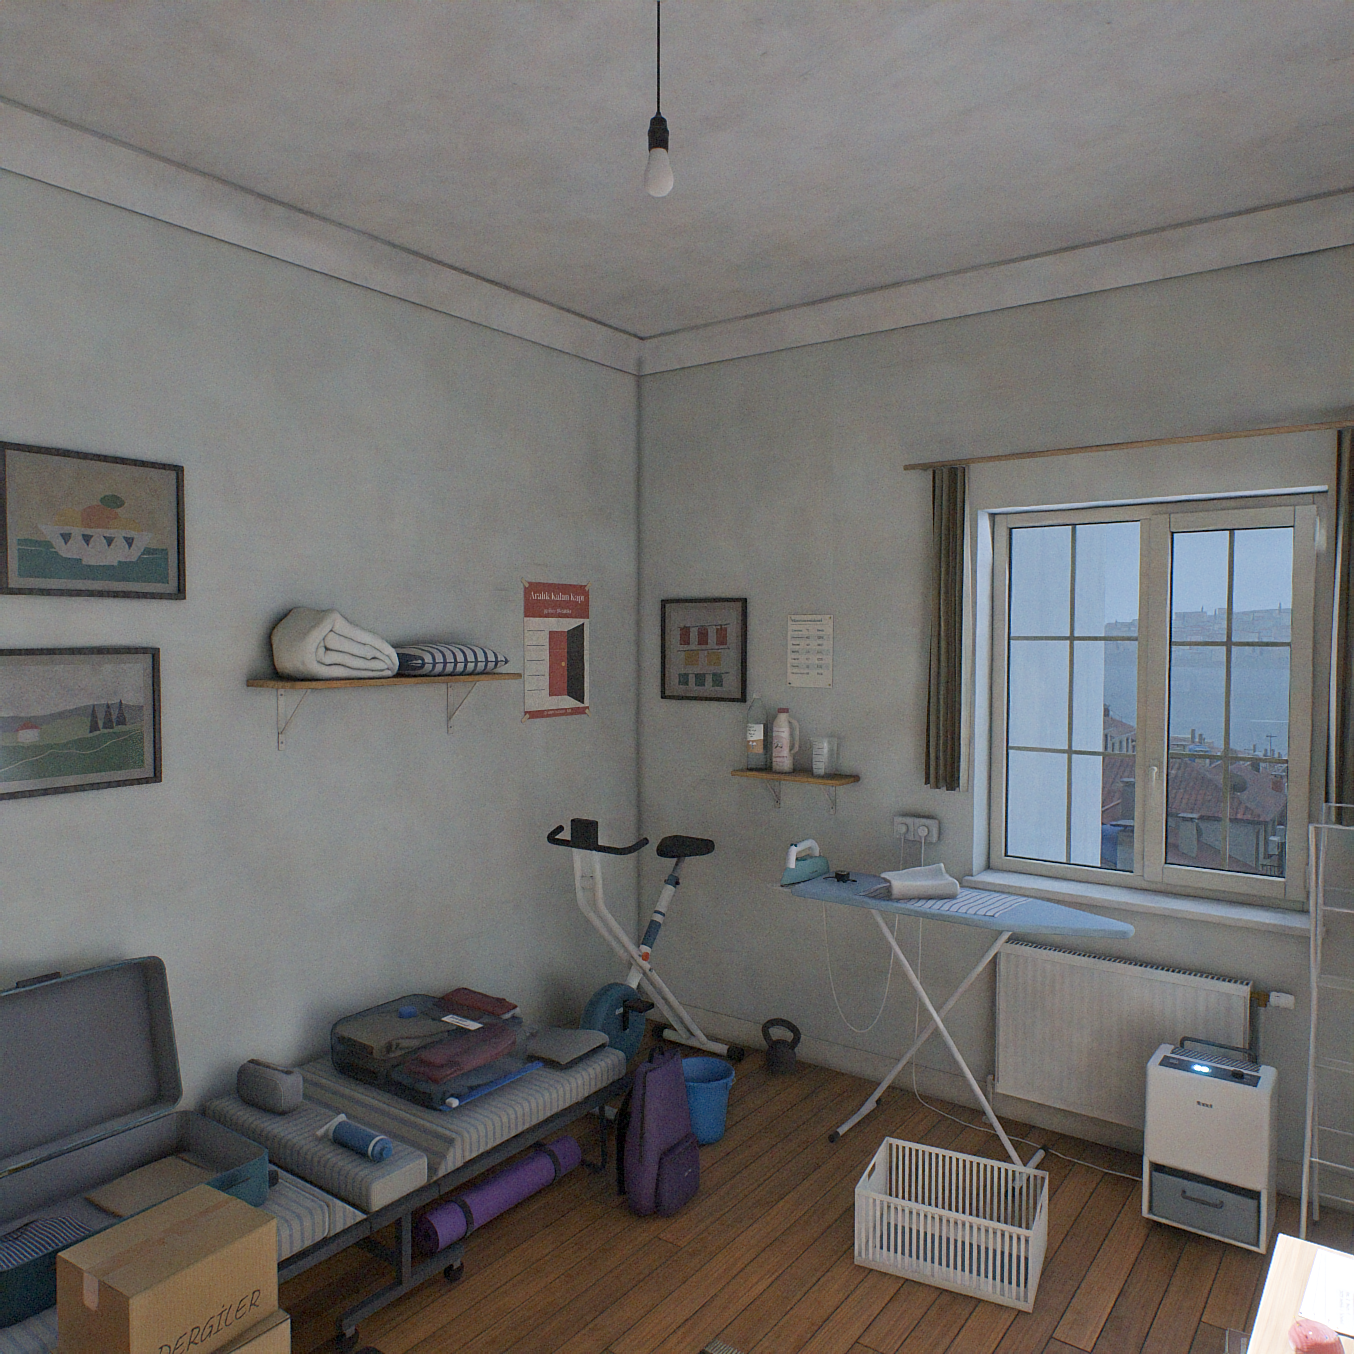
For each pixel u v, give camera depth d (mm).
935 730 3922
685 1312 2752
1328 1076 3261
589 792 4581
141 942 3005
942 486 3886
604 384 4595
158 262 2997
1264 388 3308
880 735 4126
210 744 3160
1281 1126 3341
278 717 3339
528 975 4300
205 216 3079
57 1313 2142
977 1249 3024
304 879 3435
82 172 2798
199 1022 3153
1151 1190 3179
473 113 2637
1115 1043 3539
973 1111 3919
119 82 2493
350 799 3573
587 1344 2627
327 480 3468
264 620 3295
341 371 3501
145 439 2979
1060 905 3732
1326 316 3204
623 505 4722
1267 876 3499
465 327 3938
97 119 2672
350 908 3584
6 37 2305
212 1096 3193
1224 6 2182
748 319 4301
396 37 2302
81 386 2836
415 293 3718
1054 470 3699
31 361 2735
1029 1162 3493
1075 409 3651
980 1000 3917
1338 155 2857
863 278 3849
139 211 2937
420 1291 2837
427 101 2578
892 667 4087
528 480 4229
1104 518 3761
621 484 4707
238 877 3245
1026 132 2730
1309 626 3377
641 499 4798
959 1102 3971
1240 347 3344
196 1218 2047
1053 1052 3665
